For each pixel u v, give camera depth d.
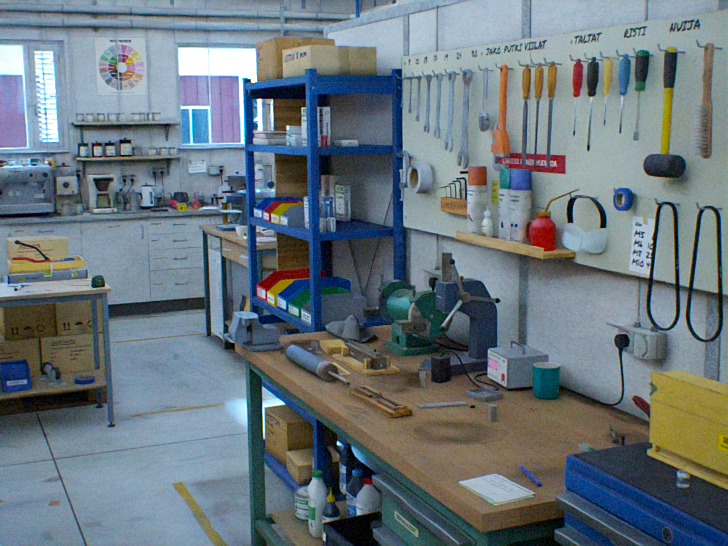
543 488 2.272
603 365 2.960
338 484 4.441
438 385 3.162
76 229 8.707
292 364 3.459
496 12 3.367
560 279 3.134
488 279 3.546
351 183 4.644
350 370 3.366
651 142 2.618
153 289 9.043
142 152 9.447
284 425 4.642
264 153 9.915
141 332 8.301
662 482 1.964
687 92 2.480
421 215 3.890
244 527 4.285
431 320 3.493
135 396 6.361
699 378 2.020
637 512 1.904
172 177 9.590
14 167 8.516
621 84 2.642
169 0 9.355
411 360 3.495
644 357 2.689
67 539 4.184
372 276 4.497
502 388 3.117
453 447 2.564
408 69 3.902
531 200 3.102
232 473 4.945
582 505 2.041
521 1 3.222
